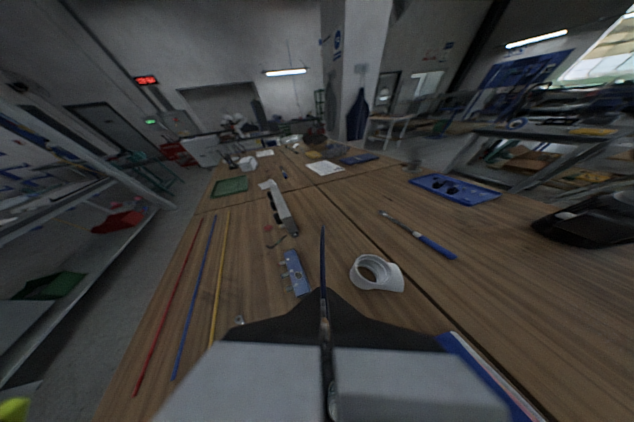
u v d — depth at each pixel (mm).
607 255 371
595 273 342
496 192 606
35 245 1835
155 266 1346
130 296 1133
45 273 1429
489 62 5293
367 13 1407
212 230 626
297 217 640
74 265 1278
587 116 3773
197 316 362
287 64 4173
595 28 3648
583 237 367
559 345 259
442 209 578
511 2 4463
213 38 3420
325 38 1721
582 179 1531
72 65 3108
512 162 1796
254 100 5789
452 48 5242
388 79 5748
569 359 245
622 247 383
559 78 4301
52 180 2874
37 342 822
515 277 354
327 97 2064
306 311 67
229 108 6953
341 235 526
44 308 902
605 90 2997
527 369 241
